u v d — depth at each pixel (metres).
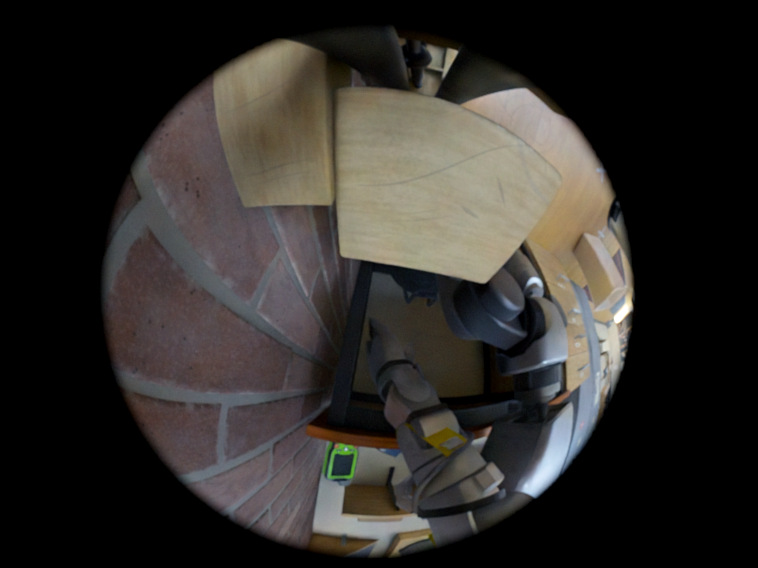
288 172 0.063
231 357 0.088
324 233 0.269
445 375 0.794
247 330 0.109
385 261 0.119
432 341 0.899
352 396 0.669
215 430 0.053
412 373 0.180
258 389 0.121
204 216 0.053
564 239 0.515
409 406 0.134
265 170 0.060
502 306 0.144
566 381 0.222
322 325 0.364
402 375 0.176
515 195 0.052
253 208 0.092
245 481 0.052
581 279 0.648
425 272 0.632
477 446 0.533
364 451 0.569
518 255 0.303
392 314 0.977
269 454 0.117
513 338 0.155
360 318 0.351
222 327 0.081
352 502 0.281
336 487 0.423
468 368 0.811
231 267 0.085
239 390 0.093
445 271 0.116
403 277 0.769
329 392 0.551
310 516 0.194
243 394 0.101
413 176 0.063
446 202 0.071
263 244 0.116
